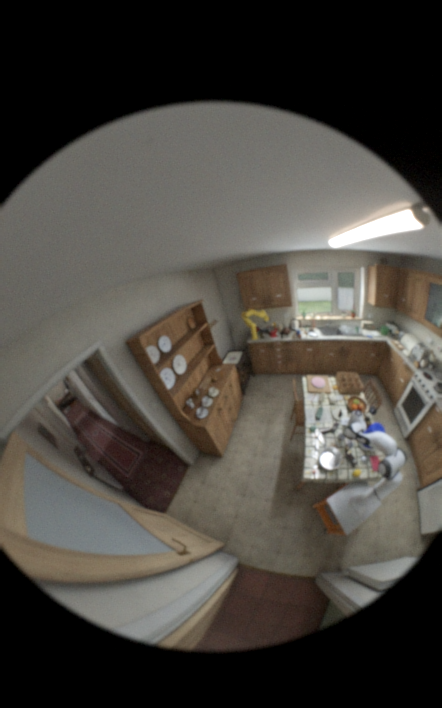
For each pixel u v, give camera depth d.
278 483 1.499
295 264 2.036
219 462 1.998
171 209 0.296
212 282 2.621
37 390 0.517
